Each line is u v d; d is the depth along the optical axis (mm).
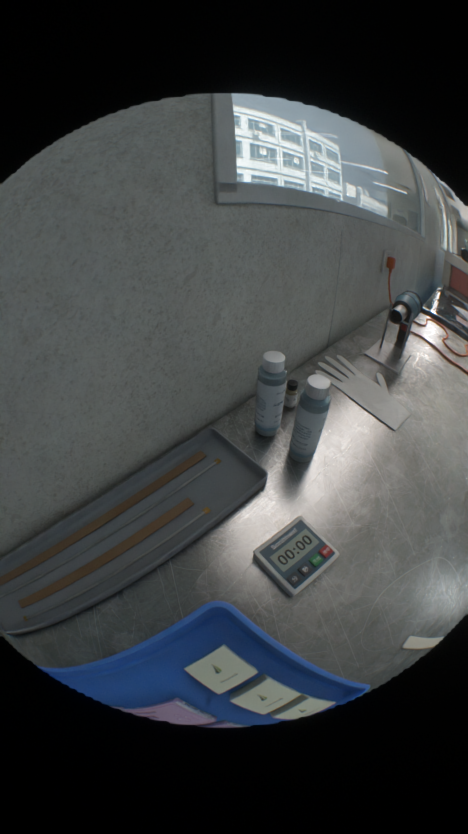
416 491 338
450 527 276
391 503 331
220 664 166
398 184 887
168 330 322
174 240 258
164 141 160
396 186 915
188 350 361
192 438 411
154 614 242
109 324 265
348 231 462
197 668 162
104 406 313
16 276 163
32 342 211
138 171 176
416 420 446
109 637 208
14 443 240
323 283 497
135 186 187
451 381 538
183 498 358
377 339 669
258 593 263
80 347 254
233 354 427
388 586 241
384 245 626
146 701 127
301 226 368
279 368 354
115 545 304
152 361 330
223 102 122
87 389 285
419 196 788
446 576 216
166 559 290
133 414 351
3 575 228
